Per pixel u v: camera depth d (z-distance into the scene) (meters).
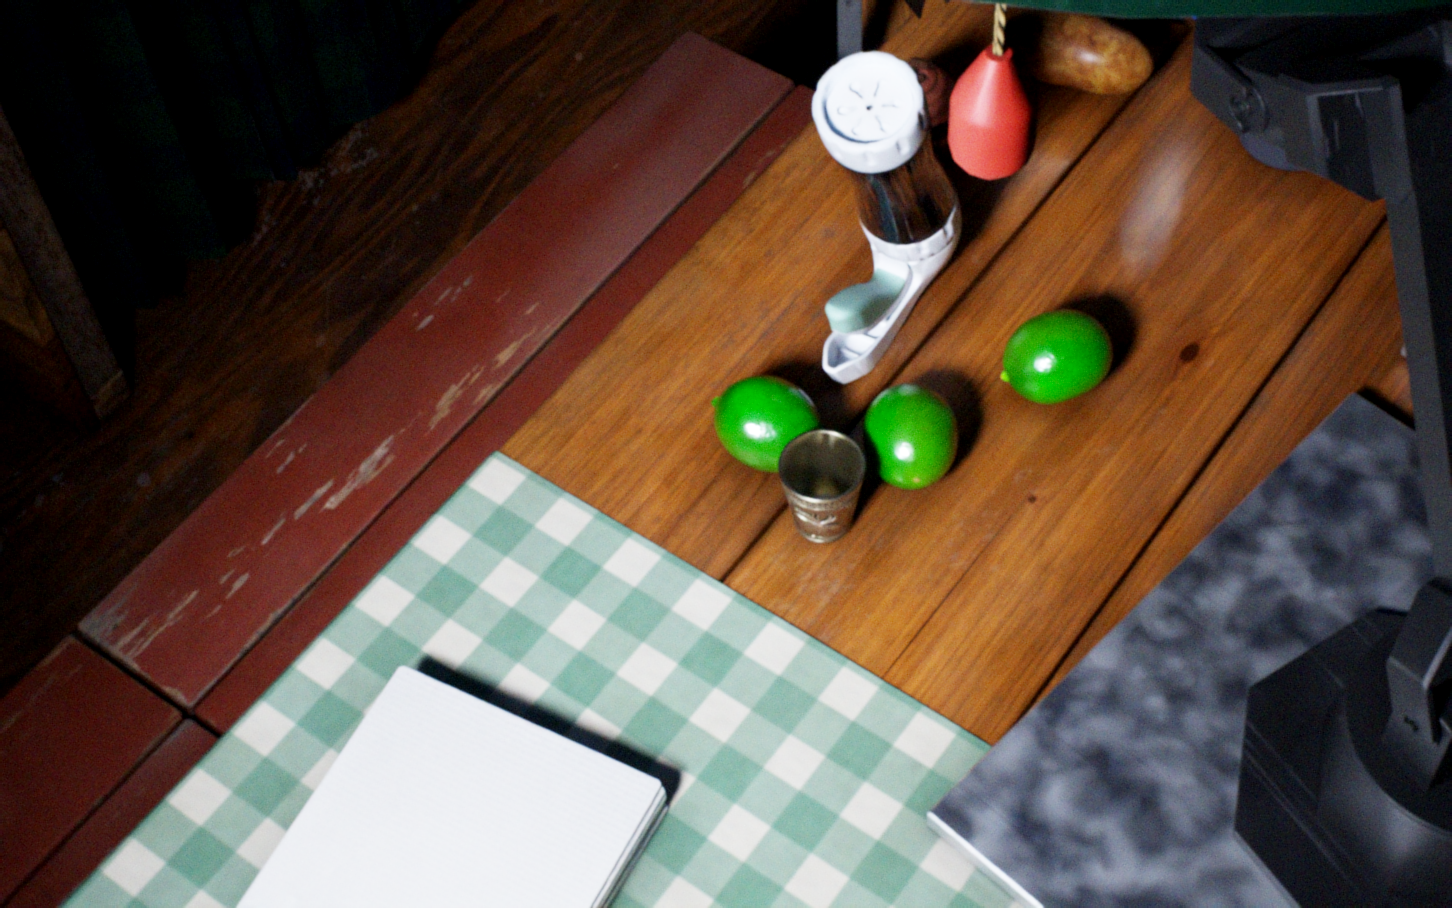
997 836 1.123
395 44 2.372
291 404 2.270
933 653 1.207
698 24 2.575
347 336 2.321
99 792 1.513
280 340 2.321
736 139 1.850
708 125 1.860
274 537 1.632
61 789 1.516
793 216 1.398
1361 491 1.237
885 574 1.238
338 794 1.140
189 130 2.242
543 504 1.275
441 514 1.273
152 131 2.107
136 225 2.186
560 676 1.207
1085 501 1.262
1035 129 0.496
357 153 2.476
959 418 1.300
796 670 1.203
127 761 1.526
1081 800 1.133
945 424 1.241
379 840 1.124
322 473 1.664
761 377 1.261
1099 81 1.412
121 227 2.129
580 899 1.100
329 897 1.107
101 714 1.549
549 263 1.778
